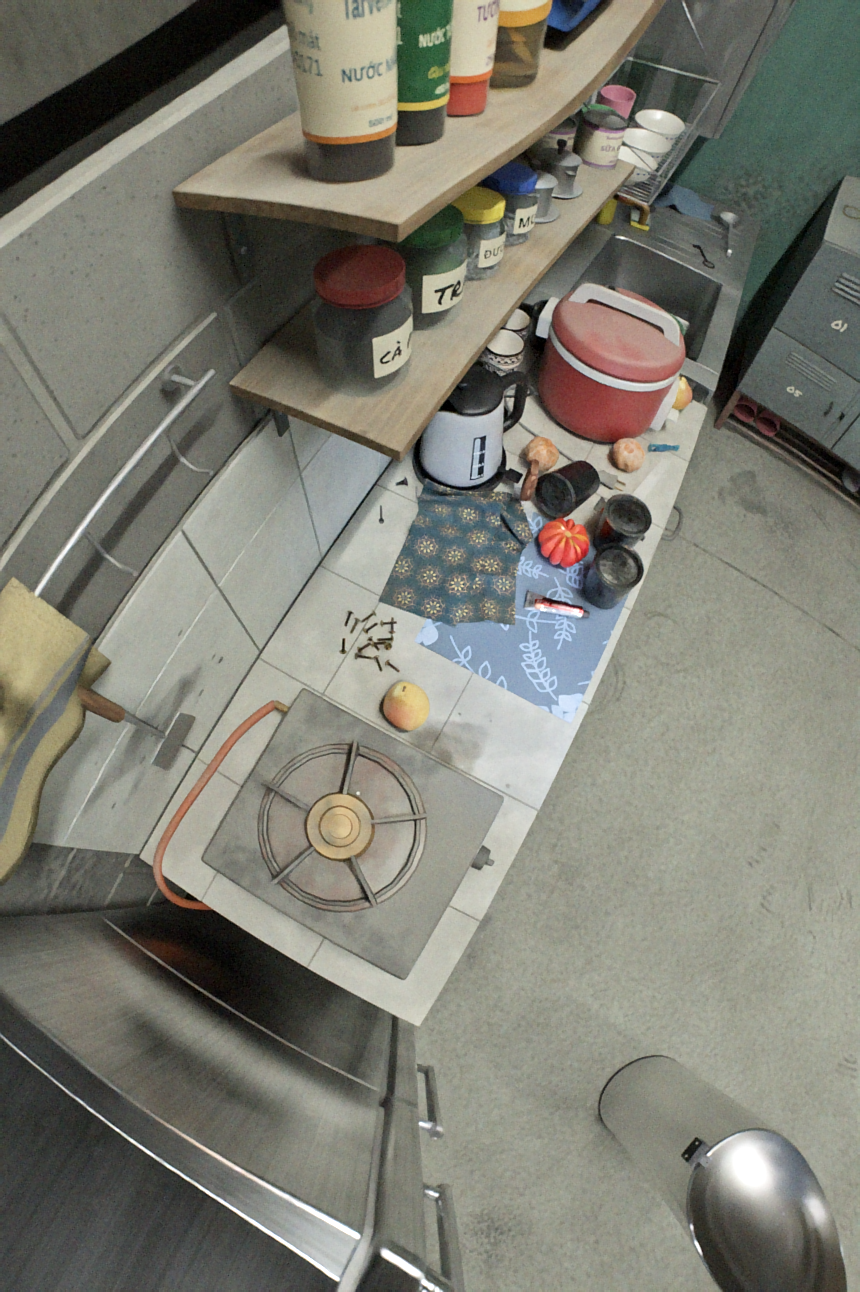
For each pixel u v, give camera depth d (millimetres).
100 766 705
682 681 1880
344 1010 1050
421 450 1110
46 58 249
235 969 944
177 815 920
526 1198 1348
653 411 1105
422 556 1102
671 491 1168
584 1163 1385
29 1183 363
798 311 1489
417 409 566
